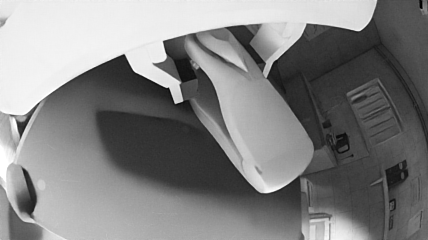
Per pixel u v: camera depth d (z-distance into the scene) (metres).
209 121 0.084
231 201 0.126
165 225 0.085
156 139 0.103
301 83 1.753
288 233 0.167
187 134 0.122
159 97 0.116
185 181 0.106
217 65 0.066
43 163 0.052
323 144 1.187
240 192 0.137
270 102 0.064
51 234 0.102
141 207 0.081
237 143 0.065
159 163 0.098
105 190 0.071
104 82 0.090
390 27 0.583
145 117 0.103
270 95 0.066
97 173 0.071
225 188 0.127
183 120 0.124
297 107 1.661
